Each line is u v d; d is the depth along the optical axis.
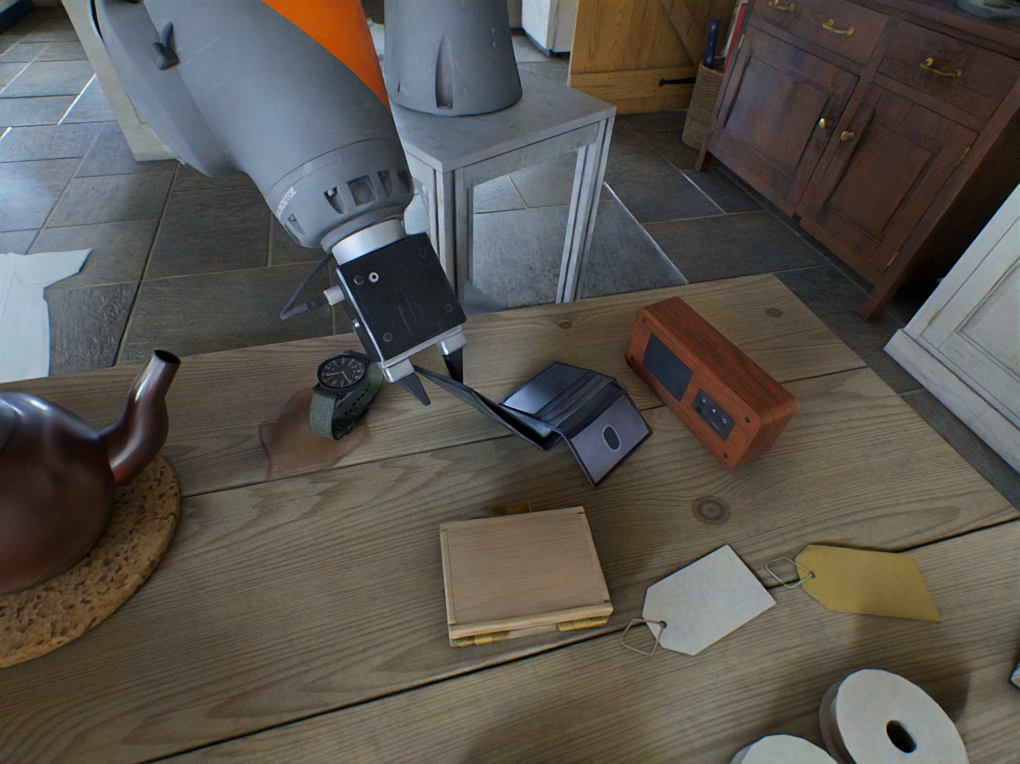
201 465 0.426
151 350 1.578
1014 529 0.413
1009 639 0.355
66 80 3.054
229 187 2.272
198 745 0.300
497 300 1.803
